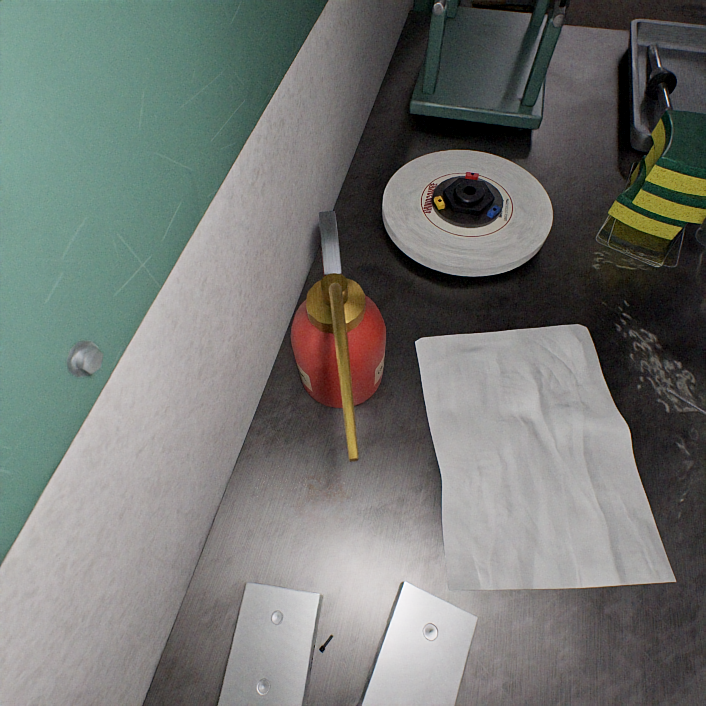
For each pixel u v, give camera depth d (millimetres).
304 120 372
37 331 136
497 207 447
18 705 184
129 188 162
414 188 481
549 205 464
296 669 266
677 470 349
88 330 157
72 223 140
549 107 586
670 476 346
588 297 433
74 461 186
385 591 312
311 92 374
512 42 612
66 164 133
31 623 181
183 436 277
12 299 125
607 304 428
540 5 609
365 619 304
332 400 365
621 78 615
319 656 294
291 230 398
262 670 266
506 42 612
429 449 361
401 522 334
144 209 172
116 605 242
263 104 255
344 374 189
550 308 427
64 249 139
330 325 295
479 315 425
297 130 360
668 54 635
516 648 294
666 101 535
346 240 477
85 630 219
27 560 172
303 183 403
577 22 2256
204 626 304
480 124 571
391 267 457
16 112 115
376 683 262
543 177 519
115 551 230
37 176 125
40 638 188
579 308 427
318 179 446
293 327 327
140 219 171
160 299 223
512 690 283
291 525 335
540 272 449
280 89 311
